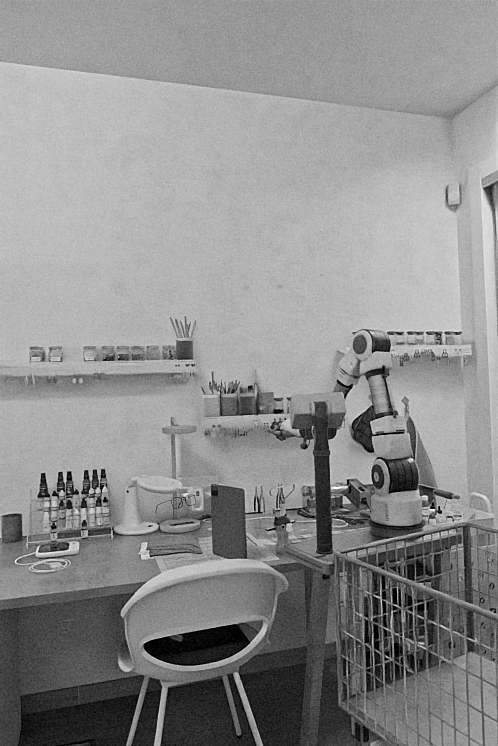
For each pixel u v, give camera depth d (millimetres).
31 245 2354
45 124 2384
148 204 2501
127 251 2468
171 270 2522
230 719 2203
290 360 2673
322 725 2145
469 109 2847
